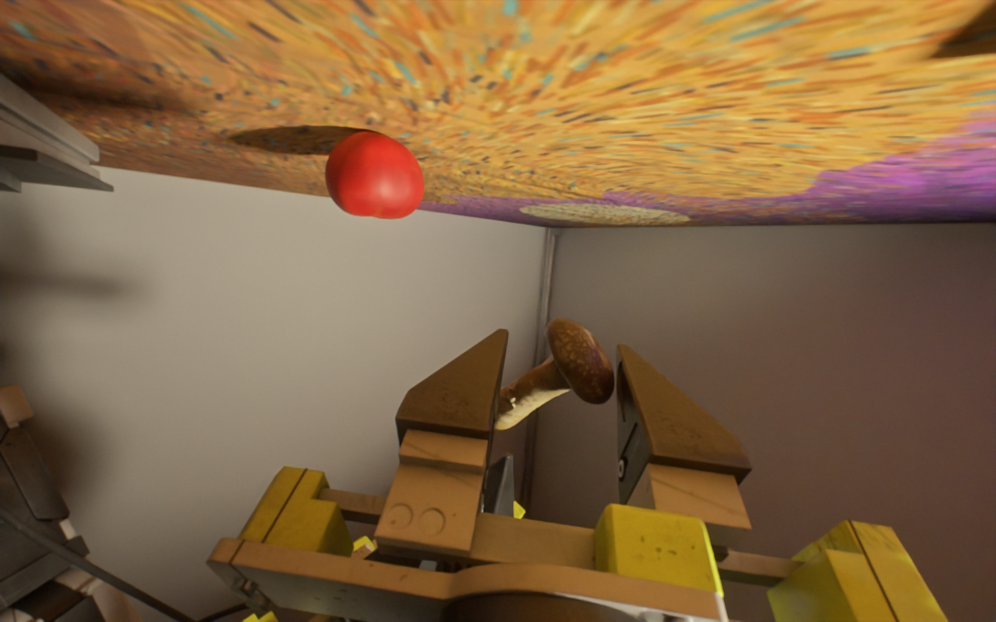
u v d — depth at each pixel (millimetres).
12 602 251
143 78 212
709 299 692
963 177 276
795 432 593
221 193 632
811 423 577
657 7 121
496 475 204
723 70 156
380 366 823
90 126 328
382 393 835
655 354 780
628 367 147
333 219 728
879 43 130
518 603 81
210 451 682
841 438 550
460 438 113
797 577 103
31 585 261
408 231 809
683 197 437
